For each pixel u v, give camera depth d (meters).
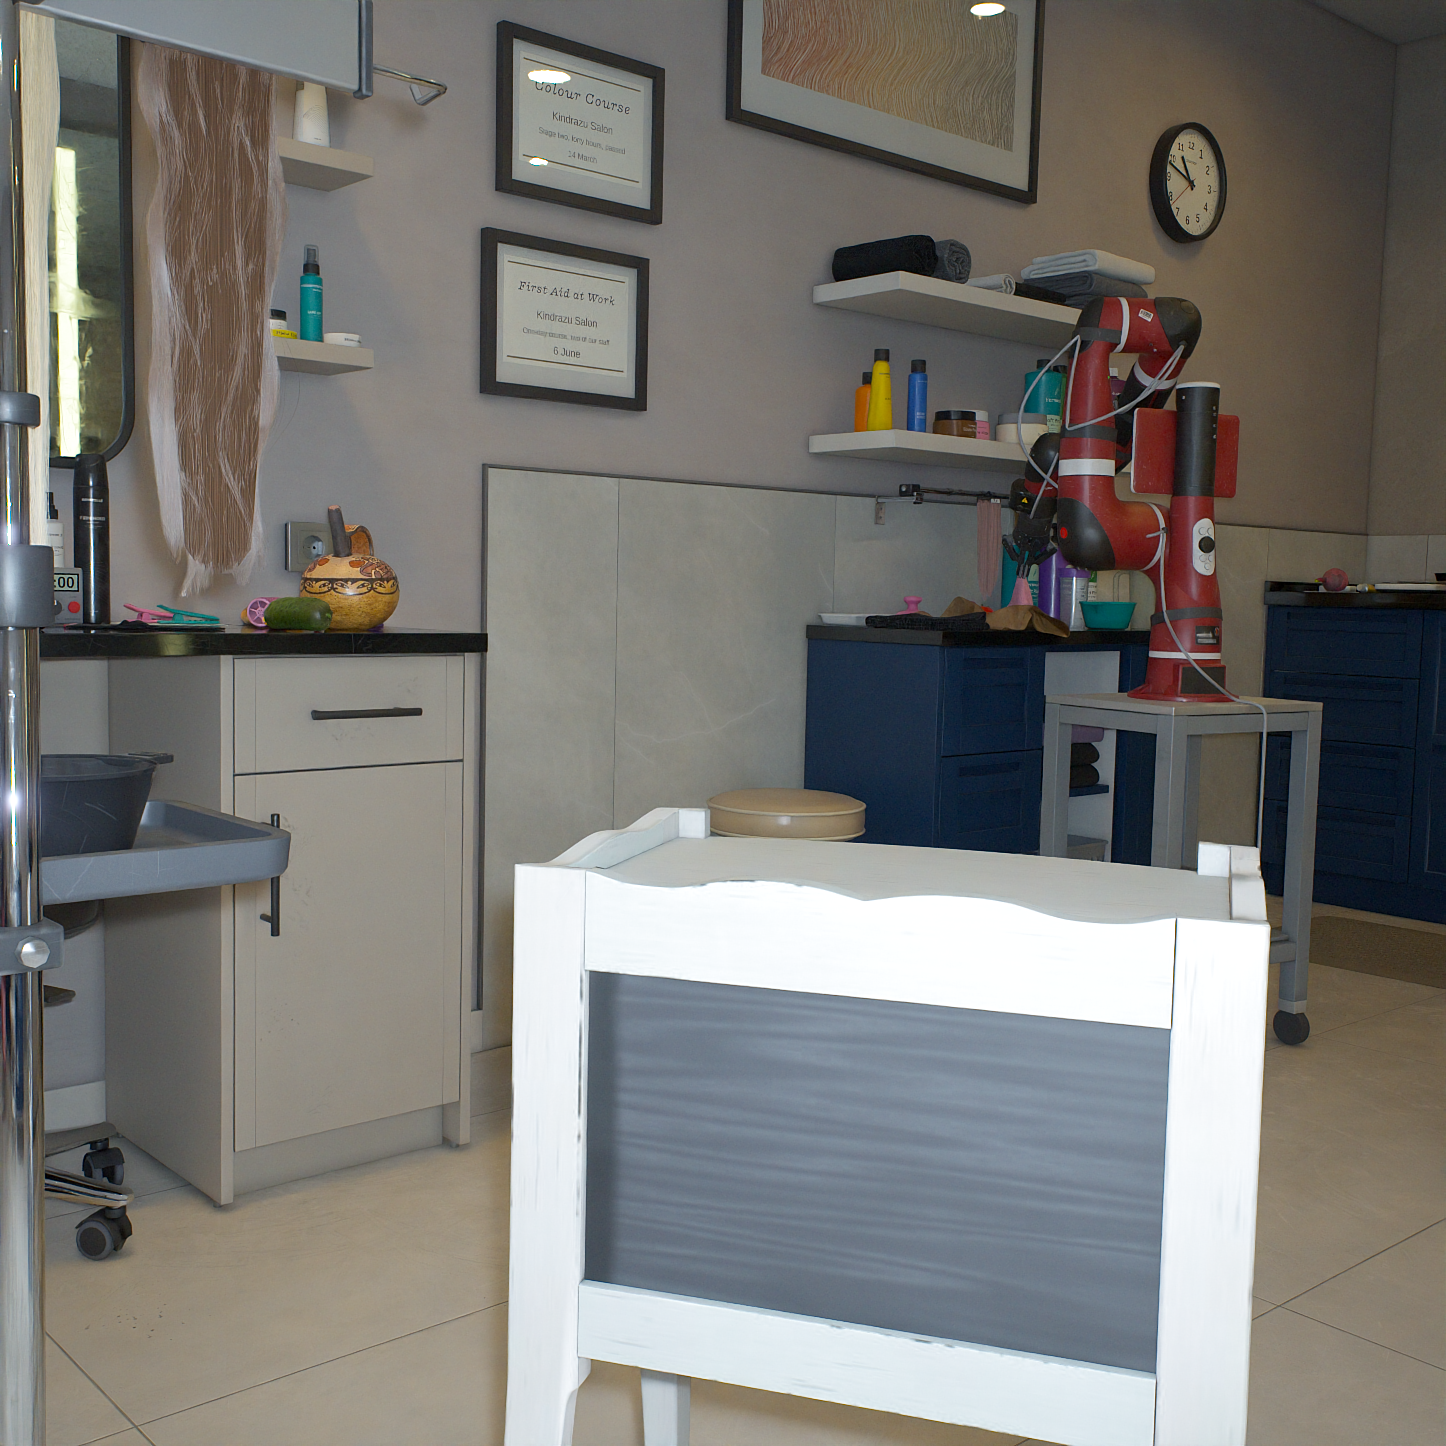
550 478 2.987
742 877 0.860
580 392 3.000
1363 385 4.985
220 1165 2.200
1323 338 4.805
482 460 2.898
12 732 0.879
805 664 3.466
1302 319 4.718
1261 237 4.537
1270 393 4.636
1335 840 4.564
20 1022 0.894
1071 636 3.443
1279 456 4.696
